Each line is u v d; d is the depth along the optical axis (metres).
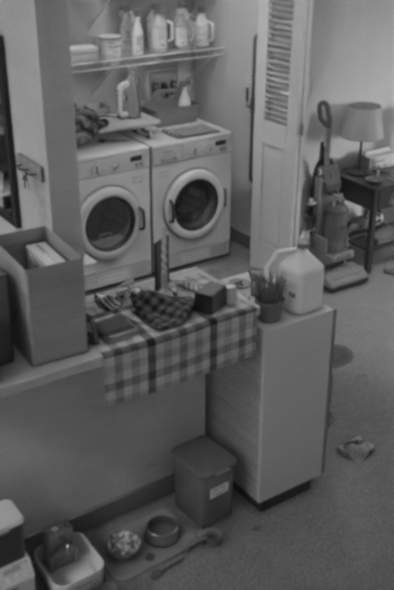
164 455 3.501
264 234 5.439
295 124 4.947
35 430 3.085
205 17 5.582
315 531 3.391
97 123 5.000
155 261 3.150
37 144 2.886
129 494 3.450
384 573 3.197
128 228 5.305
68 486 3.268
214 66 5.822
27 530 3.231
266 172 5.271
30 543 3.246
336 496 3.581
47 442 3.135
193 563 3.229
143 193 5.261
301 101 4.897
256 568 3.209
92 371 3.135
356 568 3.217
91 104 5.483
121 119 5.256
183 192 5.946
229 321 3.028
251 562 3.236
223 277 5.521
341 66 5.386
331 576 3.179
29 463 3.123
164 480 3.536
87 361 2.740
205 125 5.549
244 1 5.398
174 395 3.413
